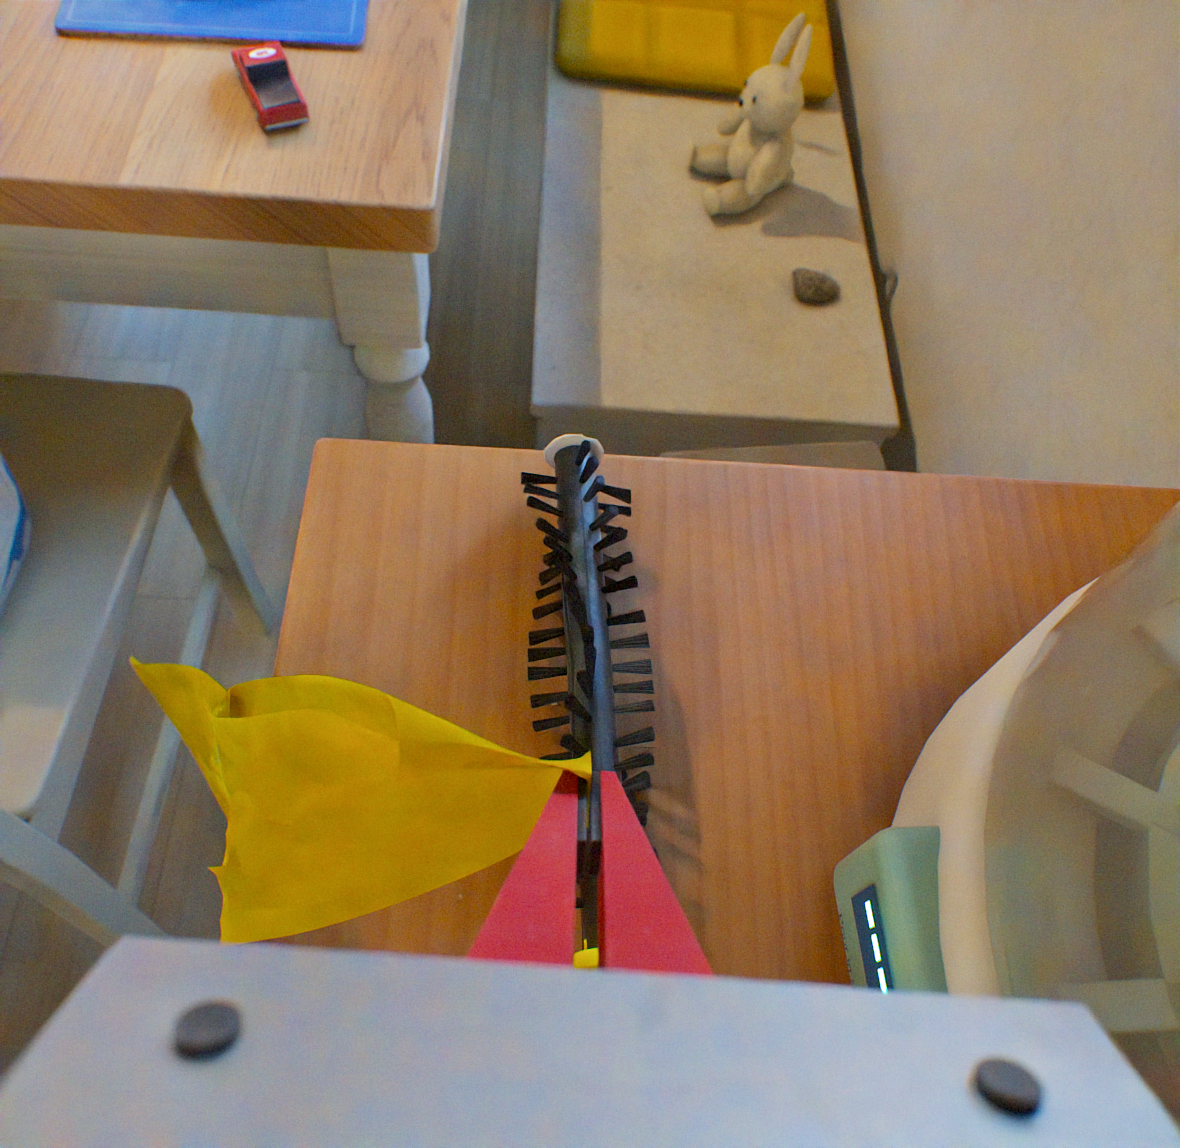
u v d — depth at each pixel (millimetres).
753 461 832
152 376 1486
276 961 99
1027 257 842
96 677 829
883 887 235
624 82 1209
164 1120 78
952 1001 101
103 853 1142
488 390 1525
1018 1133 84
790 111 1020
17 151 631
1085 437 741
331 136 662
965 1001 101
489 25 1991
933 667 330
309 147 655
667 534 348
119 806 1169
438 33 728
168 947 100
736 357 1009
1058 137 801
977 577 350
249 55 650
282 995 94
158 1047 86
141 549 851
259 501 1393
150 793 996
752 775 307
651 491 357
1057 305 790
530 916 152
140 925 961
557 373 980
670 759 307
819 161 1175
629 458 364
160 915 1114
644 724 312
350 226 649
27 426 886
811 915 287
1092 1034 97
